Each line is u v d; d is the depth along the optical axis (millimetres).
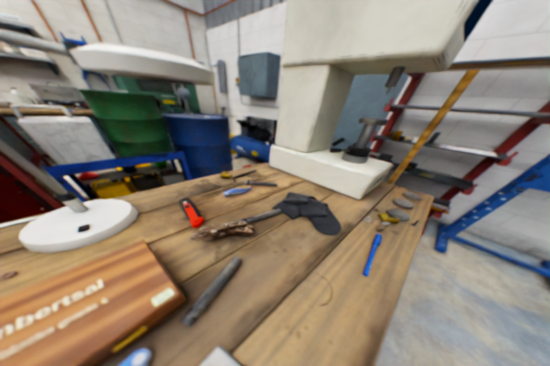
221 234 349
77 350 163
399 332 838
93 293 209
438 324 883
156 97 2305
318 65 463
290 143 660
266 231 391
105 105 999
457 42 337
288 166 701
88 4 1910
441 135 1431
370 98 1648
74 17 1898
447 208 1378
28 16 1727
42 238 302
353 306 257
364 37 366
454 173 1486
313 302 257
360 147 555
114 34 2145
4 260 281
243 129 2653
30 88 1816
